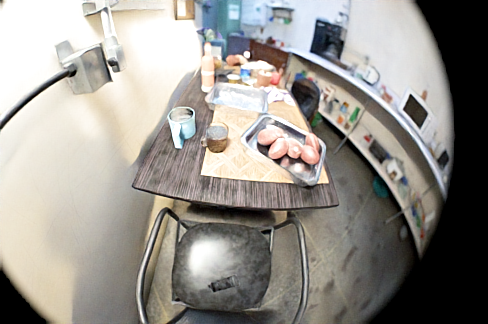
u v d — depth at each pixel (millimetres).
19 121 103
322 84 1784
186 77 1088
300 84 911
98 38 258
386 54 619
